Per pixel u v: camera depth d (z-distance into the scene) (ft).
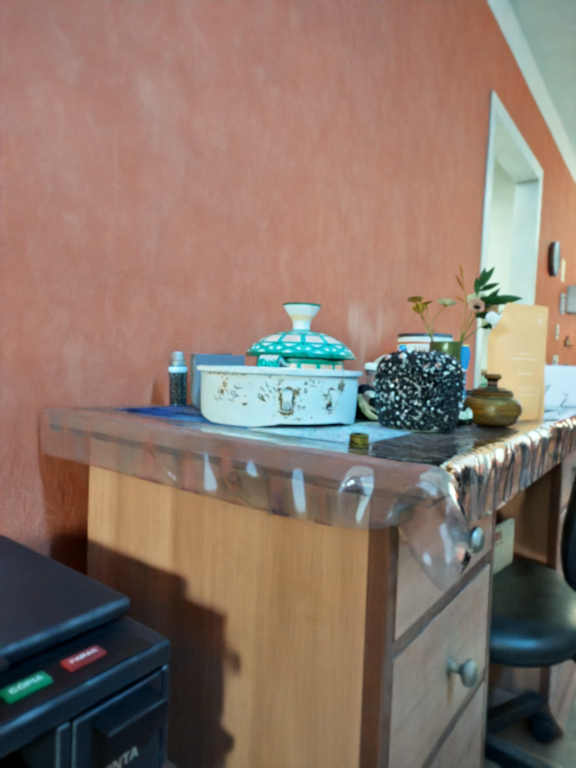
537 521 4.100
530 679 4.152
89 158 2.733
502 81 8.558
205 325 3.476
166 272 3.185
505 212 14.252
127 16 2.870
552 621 2.934
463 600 2.141
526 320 2.882
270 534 1.796
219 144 3.484
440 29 6.367
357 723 1.596
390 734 1.610
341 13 4.585
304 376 2.086
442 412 2.132
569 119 12.551
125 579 2.305
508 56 8.736
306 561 1.704
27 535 2.584
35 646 1.471
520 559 3.876
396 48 5.466
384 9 5.206
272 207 3.973
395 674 1.611
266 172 3.892
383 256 5.519
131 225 2.963
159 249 3.132
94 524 2.448
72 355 2.718
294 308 3.147
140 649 1.539
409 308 6.141
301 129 4.213
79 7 2.647
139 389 3.073
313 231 4.437
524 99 9.744
